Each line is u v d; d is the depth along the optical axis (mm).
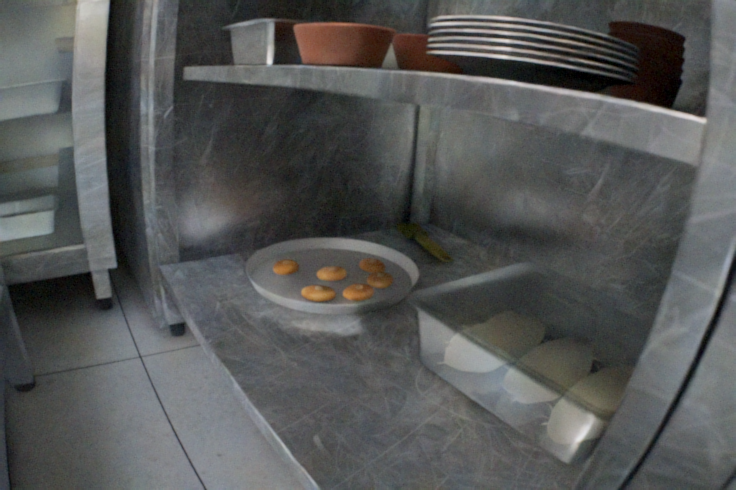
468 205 1110
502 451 480
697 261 127
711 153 117
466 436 506
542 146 909
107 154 1468
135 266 1148
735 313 118
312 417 528
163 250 884
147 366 854
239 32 632
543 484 427
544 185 924
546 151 904
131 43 867
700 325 127
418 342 698
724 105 109
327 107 1020
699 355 137
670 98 488
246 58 633
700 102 614
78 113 792
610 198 803
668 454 140
